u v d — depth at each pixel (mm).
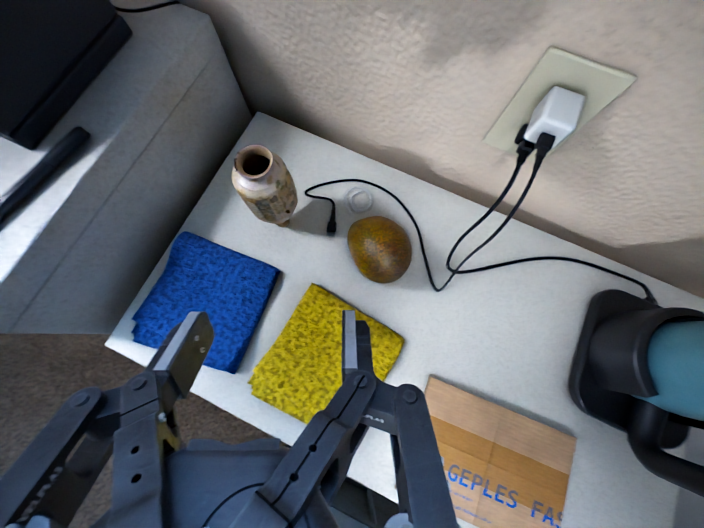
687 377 255
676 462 262
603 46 215
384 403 112
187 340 135
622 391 304
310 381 338
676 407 276
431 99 321
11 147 289
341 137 456
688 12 182
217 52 366
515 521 313
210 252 367
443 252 391
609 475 329
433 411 339
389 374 353
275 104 454
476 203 409
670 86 219
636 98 236
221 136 439
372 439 336
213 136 424
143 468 86
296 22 309
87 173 284
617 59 219
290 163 422
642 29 198
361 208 406
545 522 313
